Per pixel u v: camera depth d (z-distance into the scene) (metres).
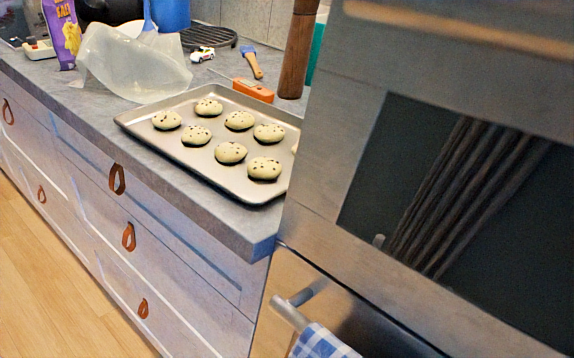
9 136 1.482
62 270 1.762
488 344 0.300
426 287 0.318
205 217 0.490
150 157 0.569
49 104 0.763
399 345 0.376
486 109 0.228
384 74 0.262
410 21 0.193
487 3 0.167
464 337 0.314
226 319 0.686
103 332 1.519
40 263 1.797
